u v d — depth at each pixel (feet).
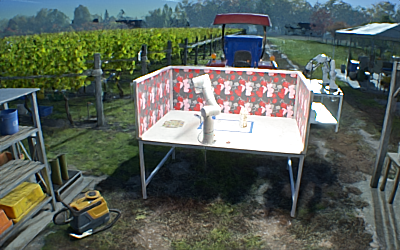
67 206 9.312
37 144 10.792
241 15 18.245
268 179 13.937
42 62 20.092
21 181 9.223
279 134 11.855
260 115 14.286
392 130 20.565
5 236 8.466
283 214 11.269
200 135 11.708
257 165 15.402
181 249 9.393
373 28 39.914
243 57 22.923
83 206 9.785
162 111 13.918
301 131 11.467
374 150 17.118
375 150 17.146
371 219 10.628
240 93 14.144
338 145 17.800
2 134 9.241
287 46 119.673
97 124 21.129
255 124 13.044
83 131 20.053
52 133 19.756
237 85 14.047
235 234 10.177
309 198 12.258
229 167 15.119
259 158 16.150
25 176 9.491
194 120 13.536
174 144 11.054
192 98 14.759
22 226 10.090
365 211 11.172
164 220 10.920
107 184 13.316
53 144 17.742
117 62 28.646
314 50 103.744
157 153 16.776
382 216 10.751
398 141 18.488
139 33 45.504
